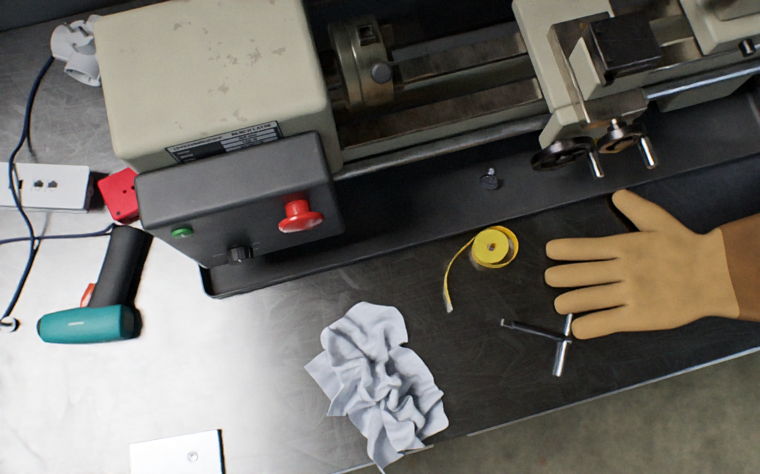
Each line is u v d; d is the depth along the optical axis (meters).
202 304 0.733
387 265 0.745
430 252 0.750
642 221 0.737
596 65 0.567
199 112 0.480
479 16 0.786
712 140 0.785
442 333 0.726
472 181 0.770
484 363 0.717
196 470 0.677
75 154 0.778
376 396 0.659
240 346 0.721
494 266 0.734
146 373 0.713
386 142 0.654
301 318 0.729
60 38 0.770
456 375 0.714
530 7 0.660
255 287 0.722
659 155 0.780
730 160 0.766
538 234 0.756
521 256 0.749
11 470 0.686
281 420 0.701
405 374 0.707
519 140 0.784
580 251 0.727
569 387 0.711
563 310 0.718
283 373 0.713
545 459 1.540
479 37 0.820
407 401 0.676
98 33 0.497
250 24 0.499
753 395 1.580
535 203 0.763
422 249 0.750
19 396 0.705
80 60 0.762
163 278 0.740
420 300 0.735
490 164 0.776
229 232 0.560
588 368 0.716
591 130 0.670
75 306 0.731
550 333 0.715
